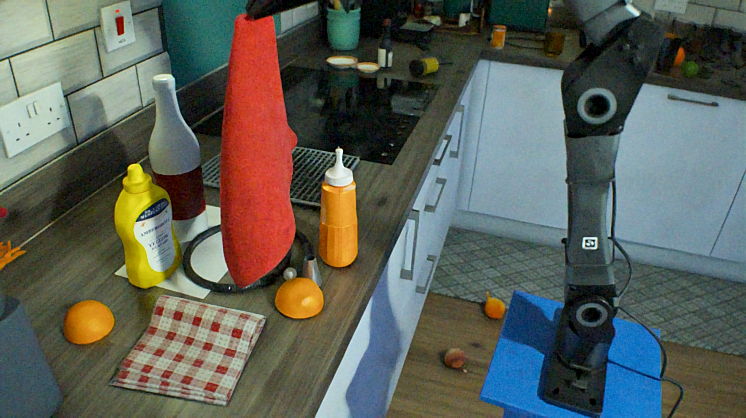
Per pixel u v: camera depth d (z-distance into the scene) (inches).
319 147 48.89
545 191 91.01
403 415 66.39
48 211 36.67
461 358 71.91
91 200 40.11
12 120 32.28
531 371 27.45
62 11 34.71
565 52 83.00
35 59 33.43
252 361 27.20
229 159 23.64
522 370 27.51
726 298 86.59
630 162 83.83
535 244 99.01
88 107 39.11
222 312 28.91
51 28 34.39
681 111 77.34
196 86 51.92
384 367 51.13
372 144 49.80
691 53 89.18
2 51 30.81
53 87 35.03
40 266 32.96
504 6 92.42
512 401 25.77
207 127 52.14
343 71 69.24
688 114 77.21
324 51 77.30
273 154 24.63
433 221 67.82
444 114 57.38
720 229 84.31
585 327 25.11
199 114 53.42
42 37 33.58
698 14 89.20
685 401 68.17
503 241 99.54
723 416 65.77
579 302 24.50
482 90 85.62
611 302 24.15
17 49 31.97
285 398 25.29
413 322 67.57
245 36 21.89
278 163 25.26
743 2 85.65
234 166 23.67
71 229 36.67
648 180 84.32
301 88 62.60
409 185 43.65
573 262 24.07
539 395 26.10
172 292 31.49
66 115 36.71
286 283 30.65
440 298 85.86
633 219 88.46
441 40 85.41
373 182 43.89
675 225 86.57
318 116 55.28
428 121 55.51
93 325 27.60
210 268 33.58
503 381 26.86
